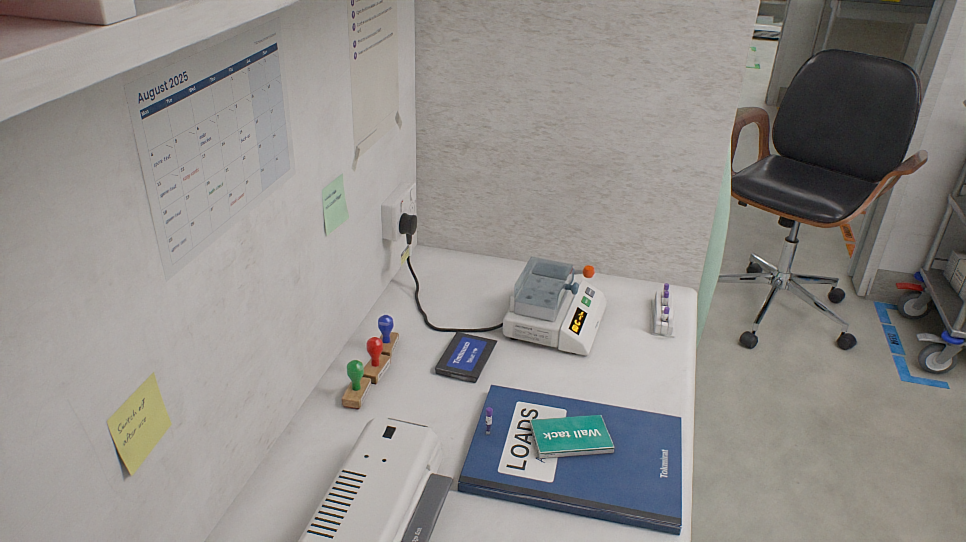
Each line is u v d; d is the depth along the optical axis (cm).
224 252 89.3
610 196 147.2
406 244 157.4
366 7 117.7
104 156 67.4
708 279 153.0
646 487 103.0
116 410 74.6
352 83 117.4
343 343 131.4
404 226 140.9
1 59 20.7
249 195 92.6
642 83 135.0
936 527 213.5
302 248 109.6
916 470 232.6
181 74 76.0
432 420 116.0
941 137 283.0
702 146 137.7
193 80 78.0
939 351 269.7
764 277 302.3
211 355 90.1
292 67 98.2
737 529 210.9
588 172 146.0
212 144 82.9
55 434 66.9
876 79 274.8
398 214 139.9
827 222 256.9
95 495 73.5
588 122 141.2
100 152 66.8
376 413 117.0
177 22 27.6
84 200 65.9
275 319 104.8
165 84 73.9
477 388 122.9
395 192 143.4
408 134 147.5
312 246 112.8
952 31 264.7
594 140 142.5
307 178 107.6
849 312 309.3
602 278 154.3
